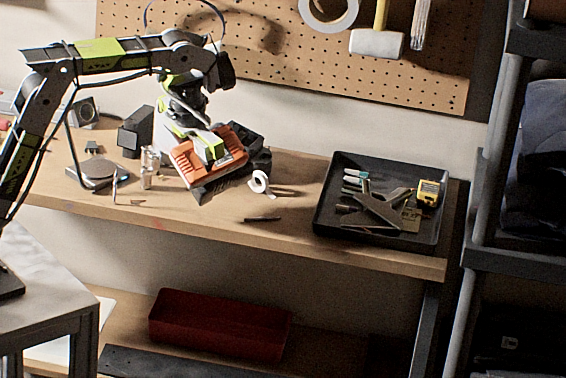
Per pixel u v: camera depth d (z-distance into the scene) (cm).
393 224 267.8
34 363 293.3
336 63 281.9
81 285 255.0
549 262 249.3
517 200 251.6
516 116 238.0
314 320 314.0
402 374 303.3
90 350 256.0
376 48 268.0
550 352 280.2
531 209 248.7
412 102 280.3
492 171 243.9
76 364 256.6
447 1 268.4
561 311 301.2
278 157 290.1
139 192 272.4
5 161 244.7
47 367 292.7
